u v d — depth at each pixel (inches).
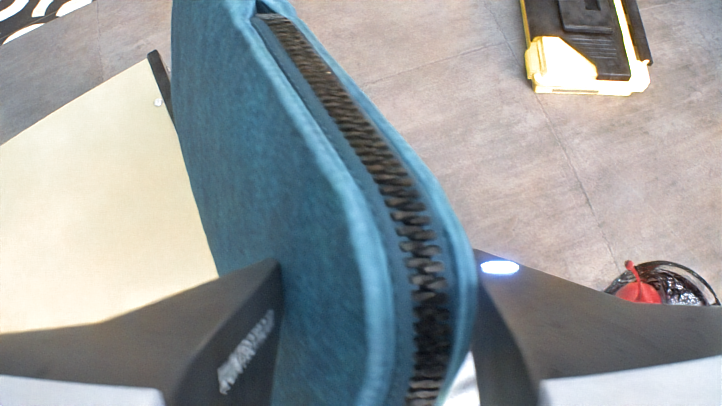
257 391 3.27
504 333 2.54
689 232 15.00
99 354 2.30
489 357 2.99
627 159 16.00
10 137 18.46
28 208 12.23
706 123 16.16
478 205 15.94
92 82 18.85
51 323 11.17
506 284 3.16
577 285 3.00
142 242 11.64
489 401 2.99
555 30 16.58
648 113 16.47
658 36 17.46
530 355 2.12
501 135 16.64
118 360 2.25
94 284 11.41
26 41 20.09
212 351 2.53
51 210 12.15
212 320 2.79
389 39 18.20
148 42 19.20
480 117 16.91
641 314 2.40
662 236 15.06
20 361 2.23
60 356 2.27
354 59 18.04
